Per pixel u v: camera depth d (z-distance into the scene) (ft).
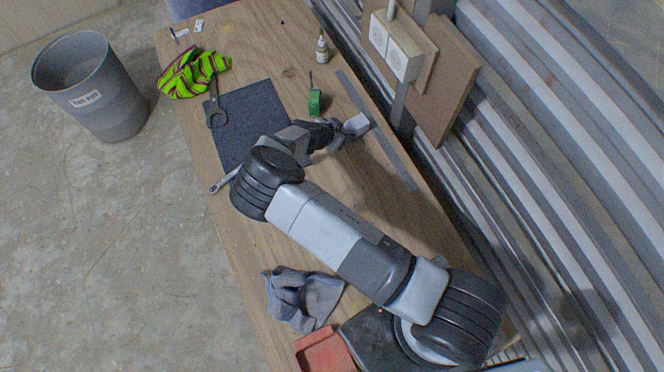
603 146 1.881
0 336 5.358
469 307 1.566
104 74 5.584
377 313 2.169
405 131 3.909
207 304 5.621
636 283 1.695
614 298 2.119
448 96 2.619
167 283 5.761
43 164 6.738
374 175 3.431
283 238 3.188
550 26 1.884
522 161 2.531
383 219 3.248
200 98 3.845
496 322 1.582
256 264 3.094
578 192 1.898
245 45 4.160
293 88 3.877
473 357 1.493
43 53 5.662
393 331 2.124
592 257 2.222
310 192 1.786
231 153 3.537
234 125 3.673
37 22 7.964
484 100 2.723
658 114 1.441
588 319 2.530
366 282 1.670
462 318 1.543
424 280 1.610
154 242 6.053
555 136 2.200
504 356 4.166
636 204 1.780
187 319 5.525
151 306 5.607
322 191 1.871
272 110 3.743
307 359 2.759
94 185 6.523
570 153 2.137
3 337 5.353
